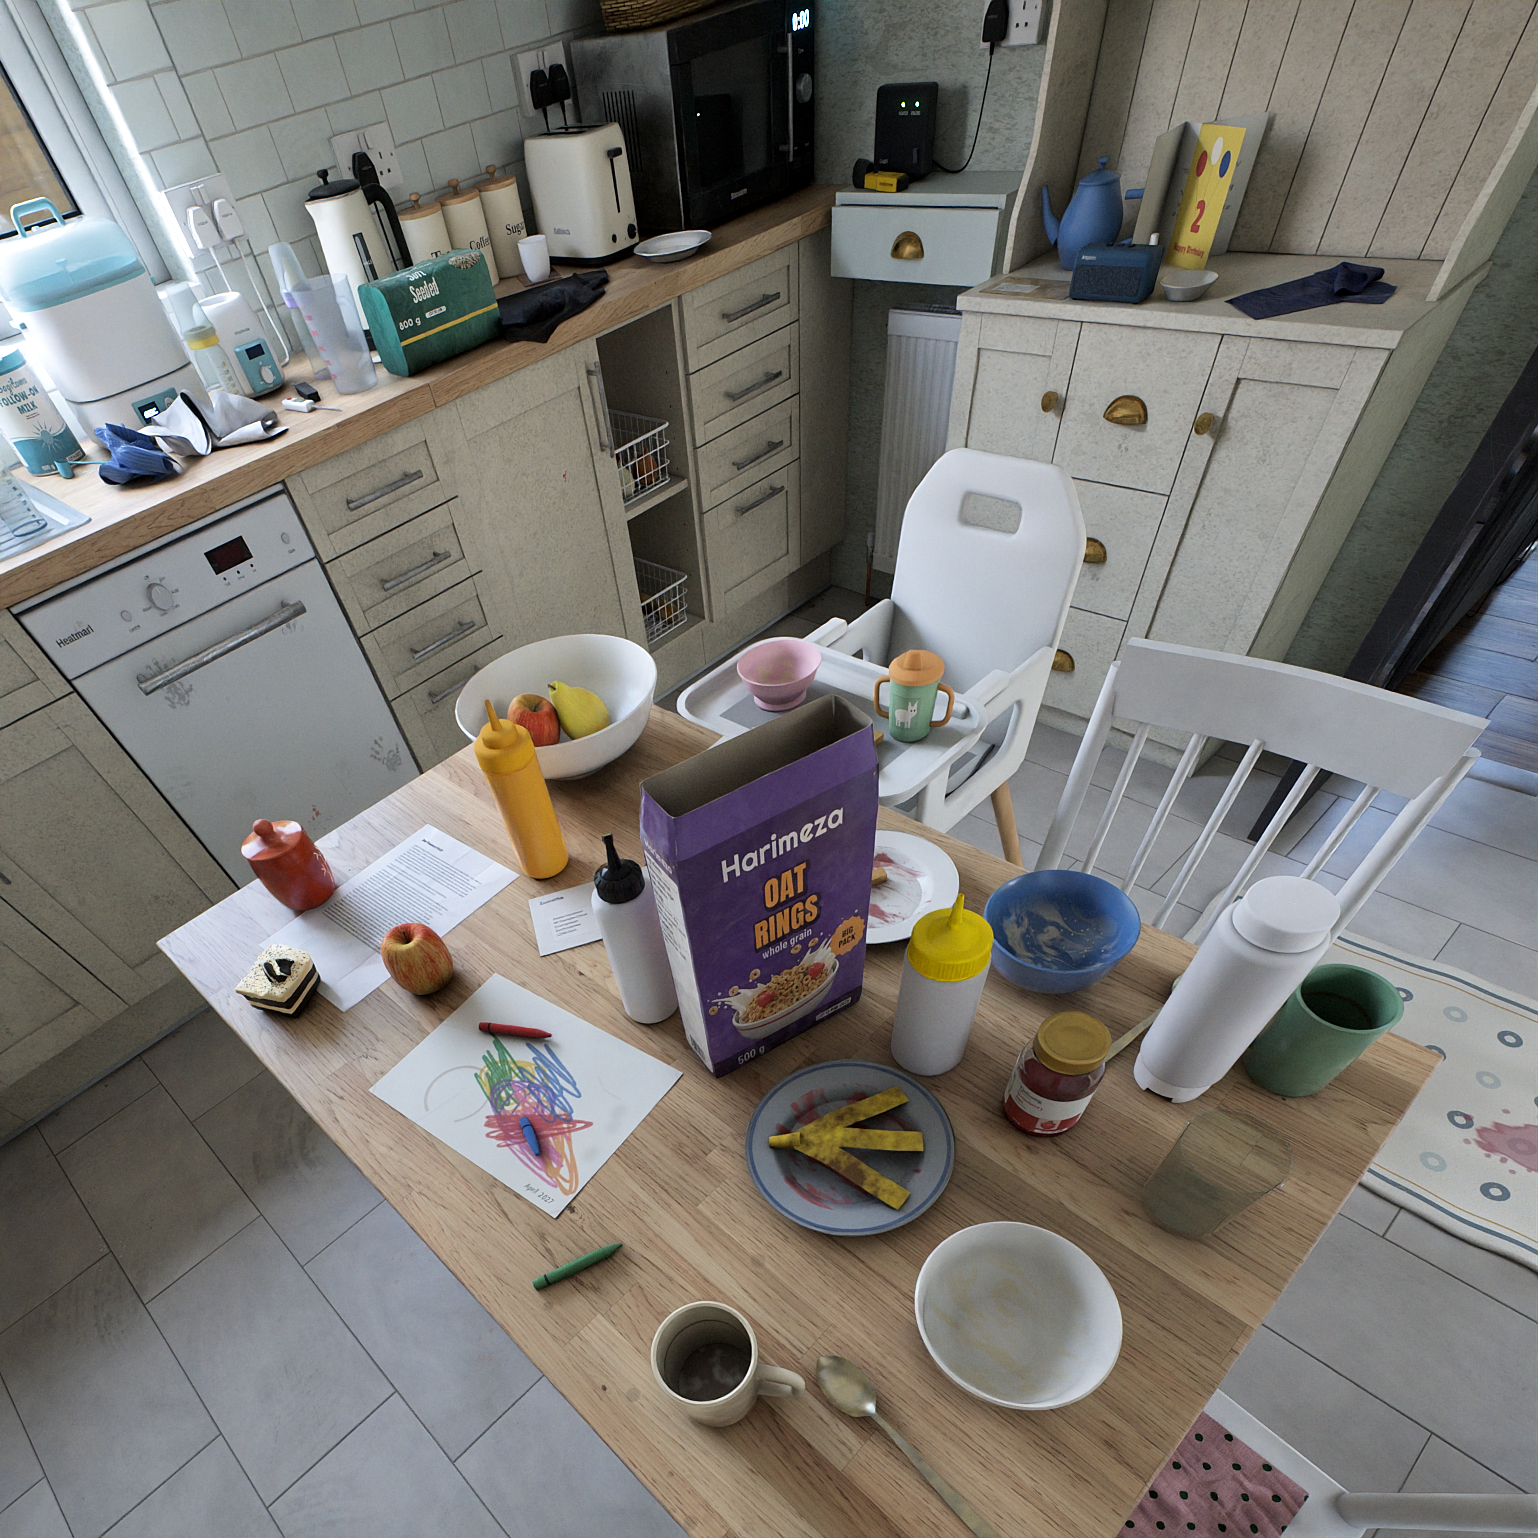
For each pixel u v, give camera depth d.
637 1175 0.717
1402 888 1.739
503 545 1.858
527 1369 1.418
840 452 2.396
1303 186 1.463
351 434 1.501
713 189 1.845
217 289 1.645
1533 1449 1.159
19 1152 1.851
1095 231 1.575
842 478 2.460
